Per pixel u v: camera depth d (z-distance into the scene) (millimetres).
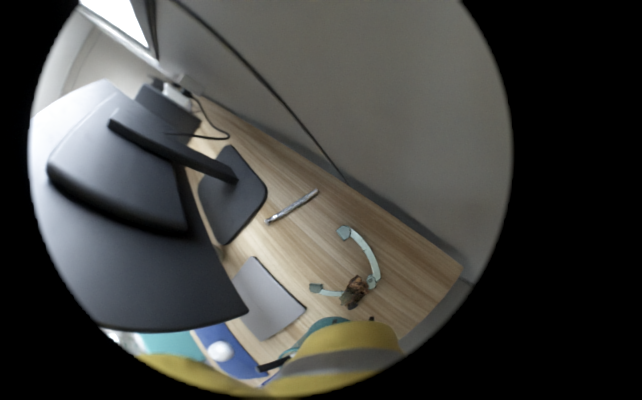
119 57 1599
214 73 191
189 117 598
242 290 239
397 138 62
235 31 68
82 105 137
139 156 186
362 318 124
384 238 170
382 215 185
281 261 243
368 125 74
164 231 147
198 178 493
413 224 190
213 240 352
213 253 186
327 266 199
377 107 56
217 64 144
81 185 72
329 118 103
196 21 75
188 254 152
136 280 74
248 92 182
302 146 302
